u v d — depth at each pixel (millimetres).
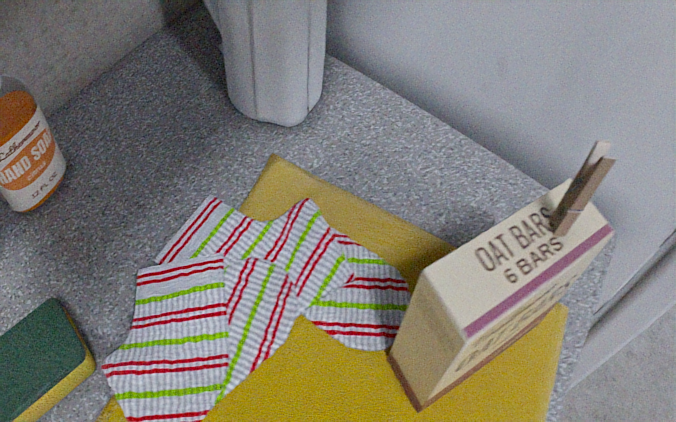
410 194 510
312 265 439
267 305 425
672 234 479
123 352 393
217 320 412
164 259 452
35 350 369
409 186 516
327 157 532
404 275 456
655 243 498
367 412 388
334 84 595
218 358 397
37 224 470
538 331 430
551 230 319
